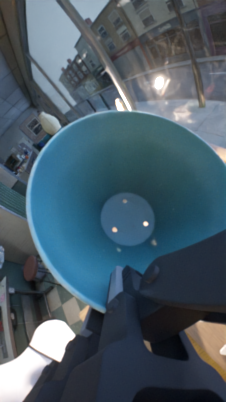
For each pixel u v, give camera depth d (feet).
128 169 0.612
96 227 0.526
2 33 1.660
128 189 0.664
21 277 5.071
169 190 0.577
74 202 0.446
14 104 10.392
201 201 0.436
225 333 0.432
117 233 0.561
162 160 0.549
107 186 0.613
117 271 0.206
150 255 0.450
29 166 11.214
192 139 0.412
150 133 0.483
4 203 4.462
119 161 0.577
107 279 0.269
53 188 0.328
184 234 0.444
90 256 0.345
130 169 0.613
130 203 0.645
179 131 0.426
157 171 0.588
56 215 0.315
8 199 4.879
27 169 10.202
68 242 0.302
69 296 4.152
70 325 3.292
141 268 0.377
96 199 0.578
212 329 0.513
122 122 0.440
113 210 0.616
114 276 0.189
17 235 4.938
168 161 0.535
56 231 0.276
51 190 0.316
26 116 17.781
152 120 0.434
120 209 0.622
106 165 0.560
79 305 3.734
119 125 0.448
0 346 1.382
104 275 0.284
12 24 1.331
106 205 0.624
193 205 0.468
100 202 0.601
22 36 1.975
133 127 0.466
